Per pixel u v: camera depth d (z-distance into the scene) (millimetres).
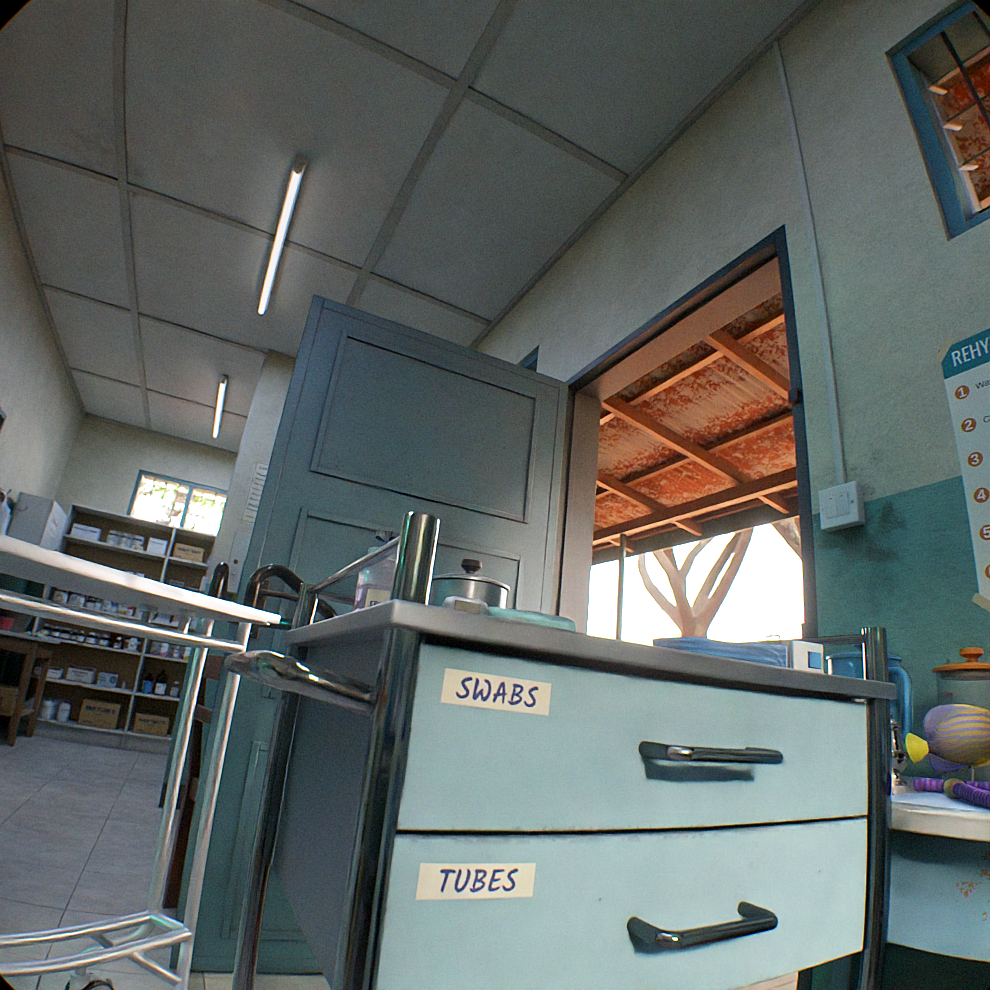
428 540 355
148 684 4775
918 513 1034
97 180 2526
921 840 518
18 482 3926
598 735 396
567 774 378
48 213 2741
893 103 1245
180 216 2745
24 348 3410
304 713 610
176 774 1196
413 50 1889
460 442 2075
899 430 1104
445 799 337
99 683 4698
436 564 1923
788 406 3425
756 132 1684
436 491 1988
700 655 433
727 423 3765
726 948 404
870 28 1334
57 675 4481
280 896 1492
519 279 2986
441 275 3019
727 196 1748
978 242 1017
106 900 1669
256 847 584
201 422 5177
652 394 3604
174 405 4885
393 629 336
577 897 360
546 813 365
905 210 1179
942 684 922
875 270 1225
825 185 1401
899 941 500
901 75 1253
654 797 406
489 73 1951
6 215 2621
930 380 1065
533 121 2115
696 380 3453
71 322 3742
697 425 3867
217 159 2398
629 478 4704
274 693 1616
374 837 300
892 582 1049
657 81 1905
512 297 3127
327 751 489
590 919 361
